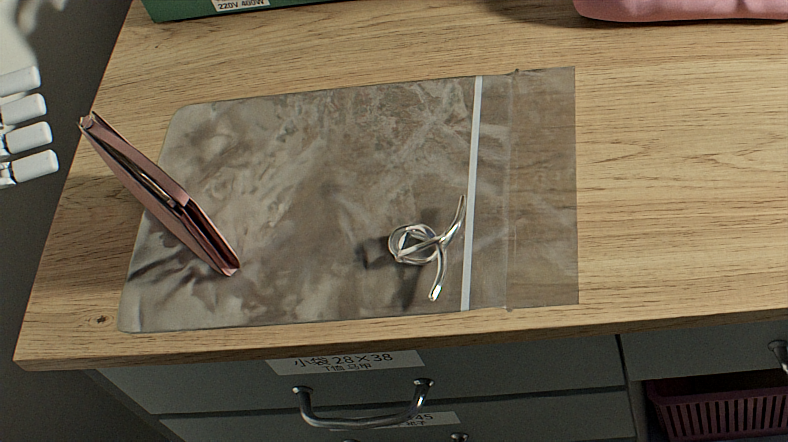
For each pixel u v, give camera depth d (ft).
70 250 2.724
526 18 3.274
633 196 2.838
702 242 2.745
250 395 2.953
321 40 3.227
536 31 3.236
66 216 2.799
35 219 3.458
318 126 2.999
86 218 2.795
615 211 2.808
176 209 2.491
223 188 2.858
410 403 3.133
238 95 3.085
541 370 2.968
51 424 3.423
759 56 3.164
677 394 4.946
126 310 2.603
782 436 4.822
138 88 3.114
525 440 3.467
